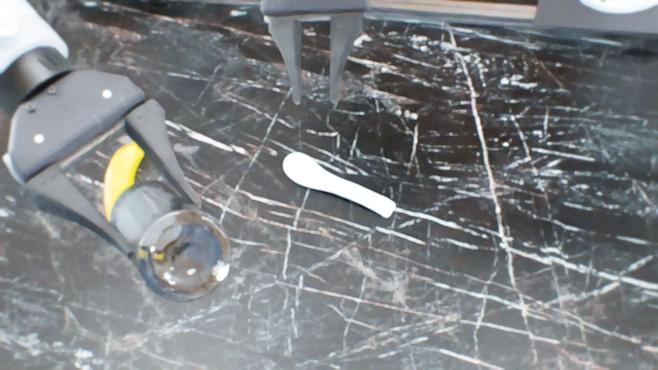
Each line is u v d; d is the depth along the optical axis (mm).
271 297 1187
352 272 1185
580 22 1295
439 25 1376
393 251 1190
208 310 1193
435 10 1365
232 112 1360
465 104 1292
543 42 1324
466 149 1252
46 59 845
